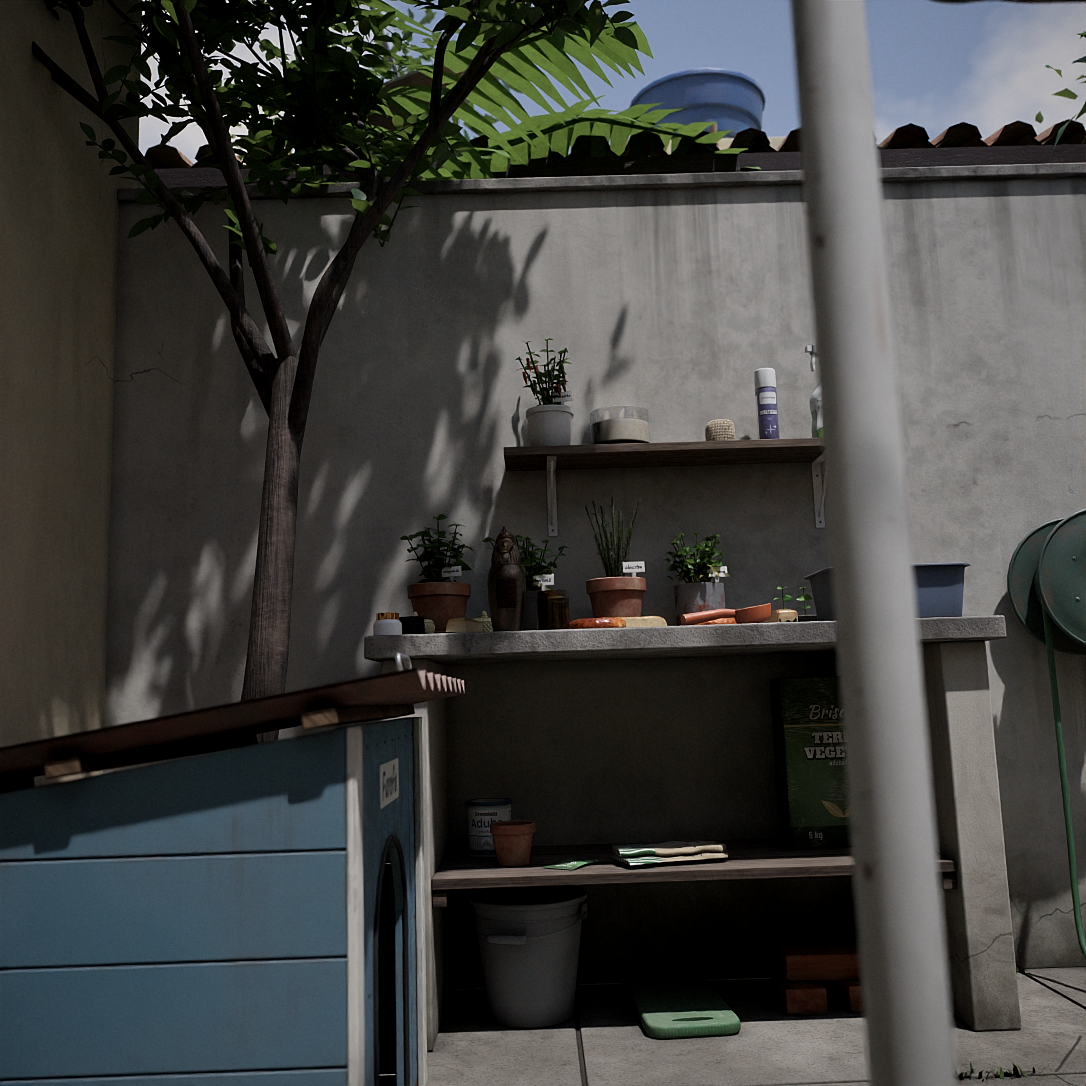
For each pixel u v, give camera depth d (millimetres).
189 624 2777
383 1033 1857
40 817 1229
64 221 2594
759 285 2928
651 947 2665
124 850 1224
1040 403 2883
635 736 2742
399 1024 1689
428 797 2250
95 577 2712
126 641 2769
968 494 2844
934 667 2342
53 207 2535
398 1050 1683
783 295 2924
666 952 2662
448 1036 2272
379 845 1477
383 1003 1872
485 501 2832
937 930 600
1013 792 2728
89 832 1227
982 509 2838
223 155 2243
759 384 2782
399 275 2925
